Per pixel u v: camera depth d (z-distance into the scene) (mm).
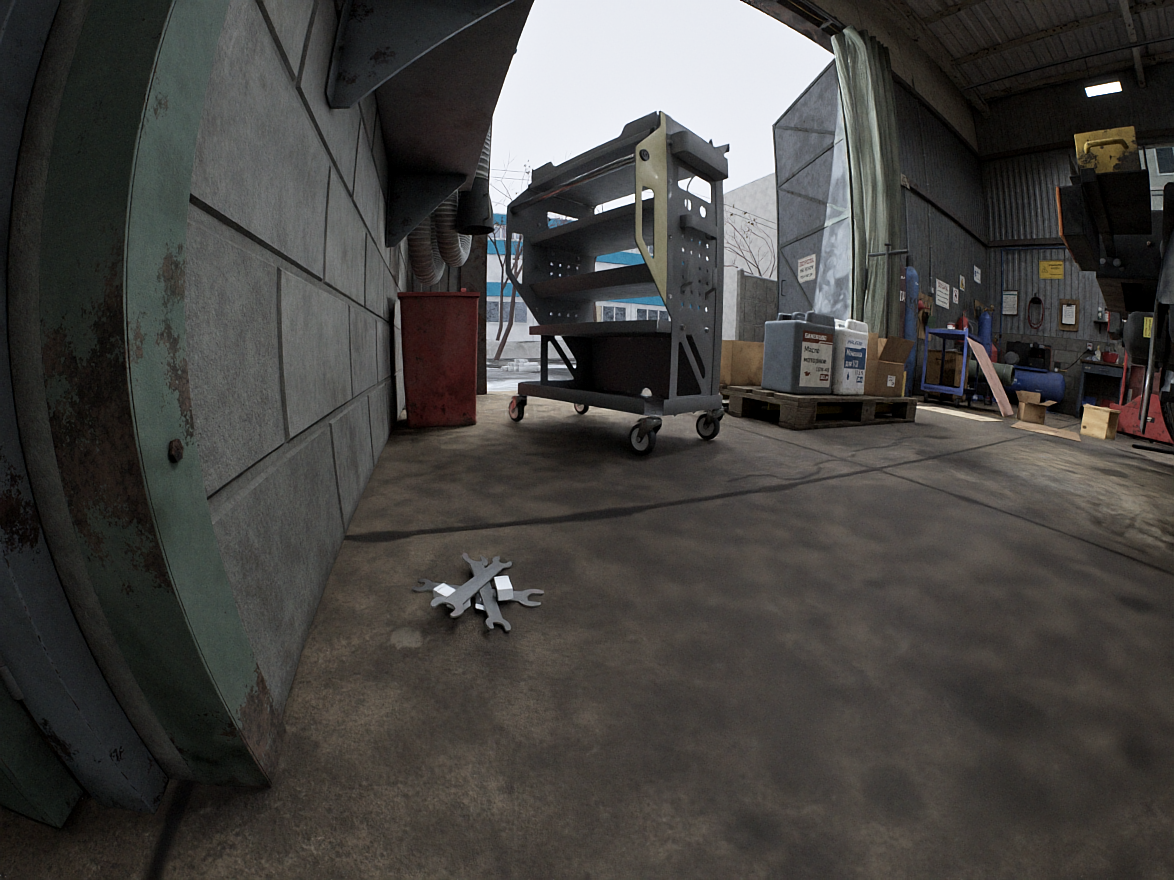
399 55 428
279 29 218
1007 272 4507
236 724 186
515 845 194
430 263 1671
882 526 668
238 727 187
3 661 92
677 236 1107
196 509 196
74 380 121
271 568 308
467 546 620
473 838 196
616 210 1161
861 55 2704
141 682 156
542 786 242
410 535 646
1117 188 433
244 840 153
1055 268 3686
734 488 905
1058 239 3493
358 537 624
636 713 313
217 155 191
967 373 3895
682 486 920
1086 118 2395
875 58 2707
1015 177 3892
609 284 1286
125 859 99
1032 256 4014
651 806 224
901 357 1947
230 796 180
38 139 80
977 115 4106
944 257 4260
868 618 412
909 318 3741
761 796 221
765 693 323
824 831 182
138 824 127
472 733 287
